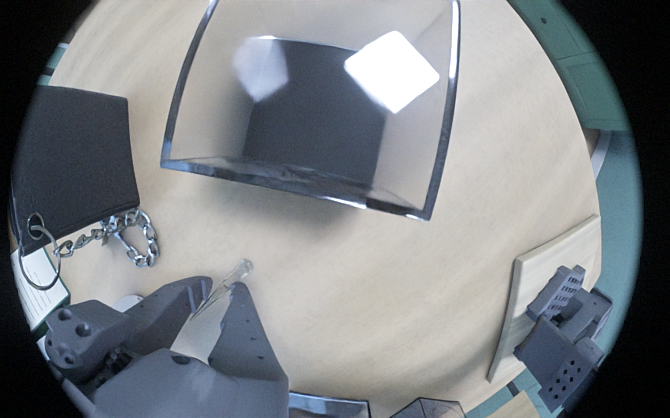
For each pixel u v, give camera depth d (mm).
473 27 112
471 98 126
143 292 154
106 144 102
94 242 144
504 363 166
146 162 131
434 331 163
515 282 150
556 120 126
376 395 181
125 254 146
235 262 147
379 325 159
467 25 112
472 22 111
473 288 155
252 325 74
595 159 796
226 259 147
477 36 114
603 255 511
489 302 160
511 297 155
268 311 155
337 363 168
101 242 144
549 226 146
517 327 154
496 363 170
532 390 444
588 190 140
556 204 142
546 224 146
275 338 161
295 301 154
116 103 107
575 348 71
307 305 154
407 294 154
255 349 61
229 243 144
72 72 103
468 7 107
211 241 144
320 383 174
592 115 622
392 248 146
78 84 109
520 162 135
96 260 148
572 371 63
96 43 100
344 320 158
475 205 141
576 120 124
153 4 100
